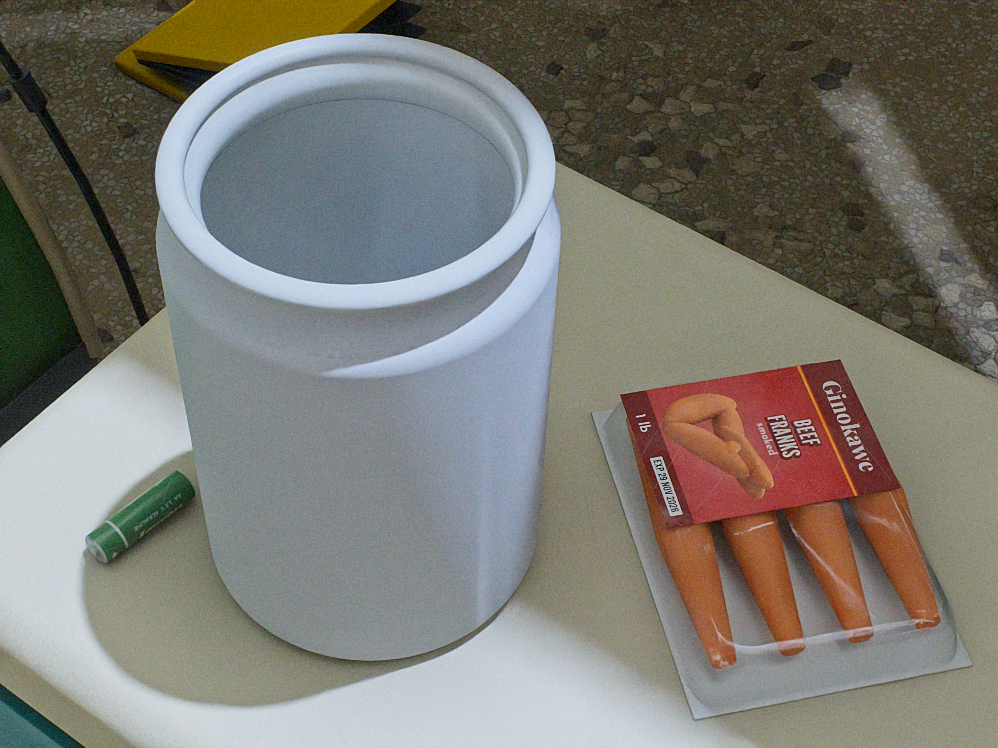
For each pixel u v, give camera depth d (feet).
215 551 2.194
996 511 2.381
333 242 2.188
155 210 4.627
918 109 4.999
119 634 2.209
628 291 2.640
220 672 2.176
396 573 2.014
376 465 1.842
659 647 2.220
